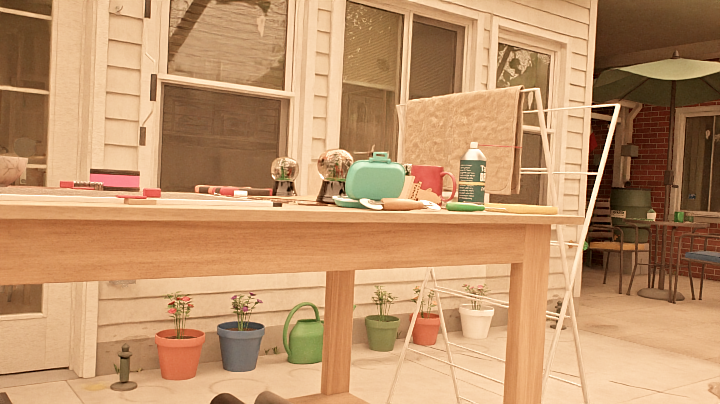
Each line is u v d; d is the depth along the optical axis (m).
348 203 1.239
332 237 1.128
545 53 4.614
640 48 7.970
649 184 8.290
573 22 4.713
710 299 6.107
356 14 3.883
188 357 2.880
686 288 6.803
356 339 3.711
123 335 2.952
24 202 0.847
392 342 3.579
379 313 3.804
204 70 7.459
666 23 6.792
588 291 6.235
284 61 3.417
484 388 2.987
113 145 2.888
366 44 3.937
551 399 2.875
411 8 3.856
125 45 2.895
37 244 0.857
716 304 5.822
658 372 3.416
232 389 2.795
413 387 2.950
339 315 2.070
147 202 0.946
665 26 6.911
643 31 7.160
